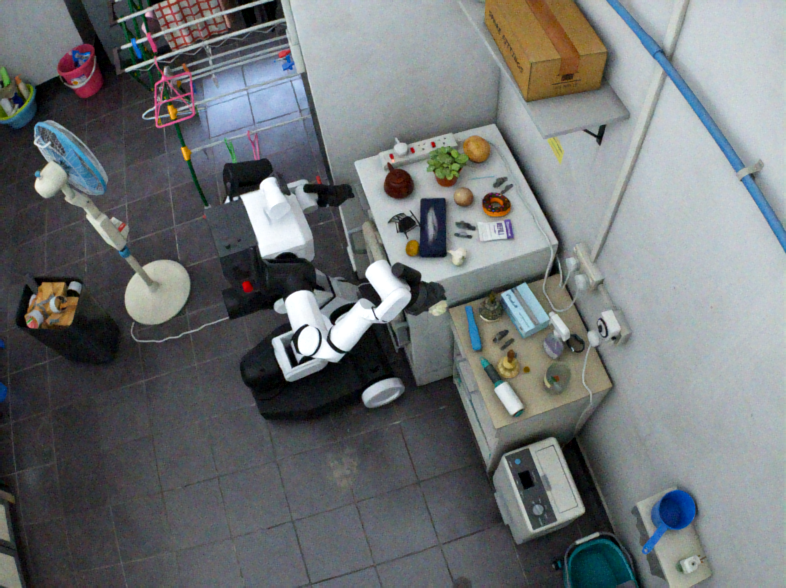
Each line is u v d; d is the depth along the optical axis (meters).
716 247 1.258
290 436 2.868
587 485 2.689
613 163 1.617
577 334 2.170
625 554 2.434
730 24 0.951
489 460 2.561
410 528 2.648
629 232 1.655
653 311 1.651
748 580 1.409
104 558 2.605
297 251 1.881
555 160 2.012
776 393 1.162
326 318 2.604
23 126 4.002
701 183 1.240
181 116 3.875
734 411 1.353
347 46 1.919
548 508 2.158
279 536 2.652
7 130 4.021
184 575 2.573
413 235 2.167
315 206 2.335
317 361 2.689
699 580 1.633
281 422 2.901
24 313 2.742
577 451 2.727
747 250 1.146
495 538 2.607
